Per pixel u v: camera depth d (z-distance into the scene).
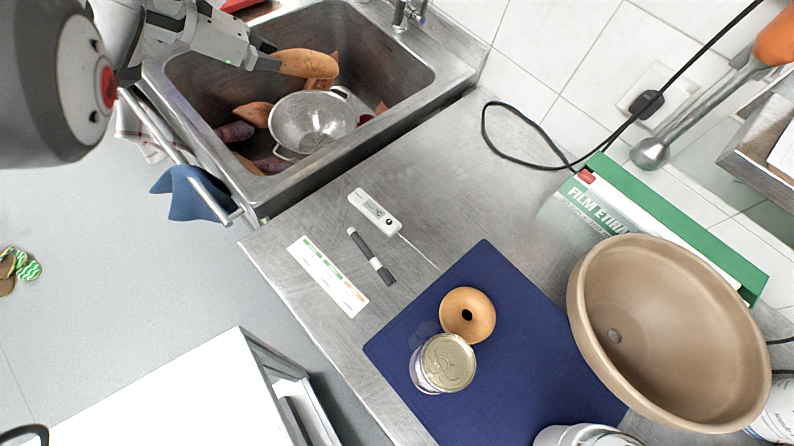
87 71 0.172
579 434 0.407
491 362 0.553
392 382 0.523
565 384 0.549
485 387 0.534
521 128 0.812
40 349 1.227
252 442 0.464
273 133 0.890
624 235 0.544
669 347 0.569
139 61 0.481
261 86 0.968
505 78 0.828
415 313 0.576
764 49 0.430
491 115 0.822
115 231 1.458
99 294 1.334
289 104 0.969
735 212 0.630
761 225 0.611
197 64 0.806
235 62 0.632
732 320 0.523
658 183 0.702
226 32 0.583
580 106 0.730
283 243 0.611
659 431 0.534
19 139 0.157
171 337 1.291
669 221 0.622
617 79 0.648
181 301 1.356
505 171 0.745
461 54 0.849
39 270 1.341
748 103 0.535
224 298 1.379
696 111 0.534
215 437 0.462
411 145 0.750
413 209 0.674
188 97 0.837
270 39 0.890
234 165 0.642
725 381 0.493
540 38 0.711
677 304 0.575
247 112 0.922
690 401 0.490
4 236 1.398
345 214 0.652
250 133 0.975
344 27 0.990
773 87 0.505
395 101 1.011
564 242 0.677
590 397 0.544
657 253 0.569
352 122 0.967
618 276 0.599
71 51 0.163
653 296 0.594
